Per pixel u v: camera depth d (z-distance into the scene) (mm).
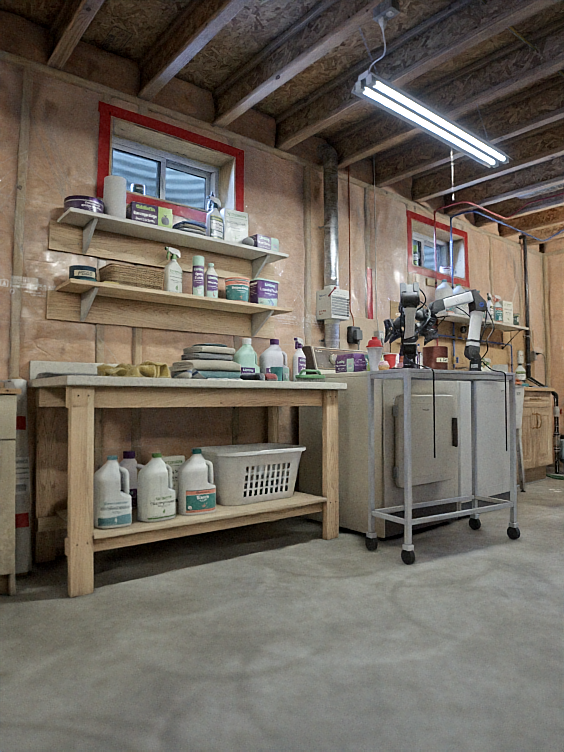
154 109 2871
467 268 4825
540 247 5955
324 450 2837
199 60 2852
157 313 2820
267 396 2629
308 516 3196
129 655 1509
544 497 3936
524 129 3128
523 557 2446
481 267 4986
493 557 2457
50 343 2483
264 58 2782
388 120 3356
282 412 3382
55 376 2243
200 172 3300
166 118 2923
